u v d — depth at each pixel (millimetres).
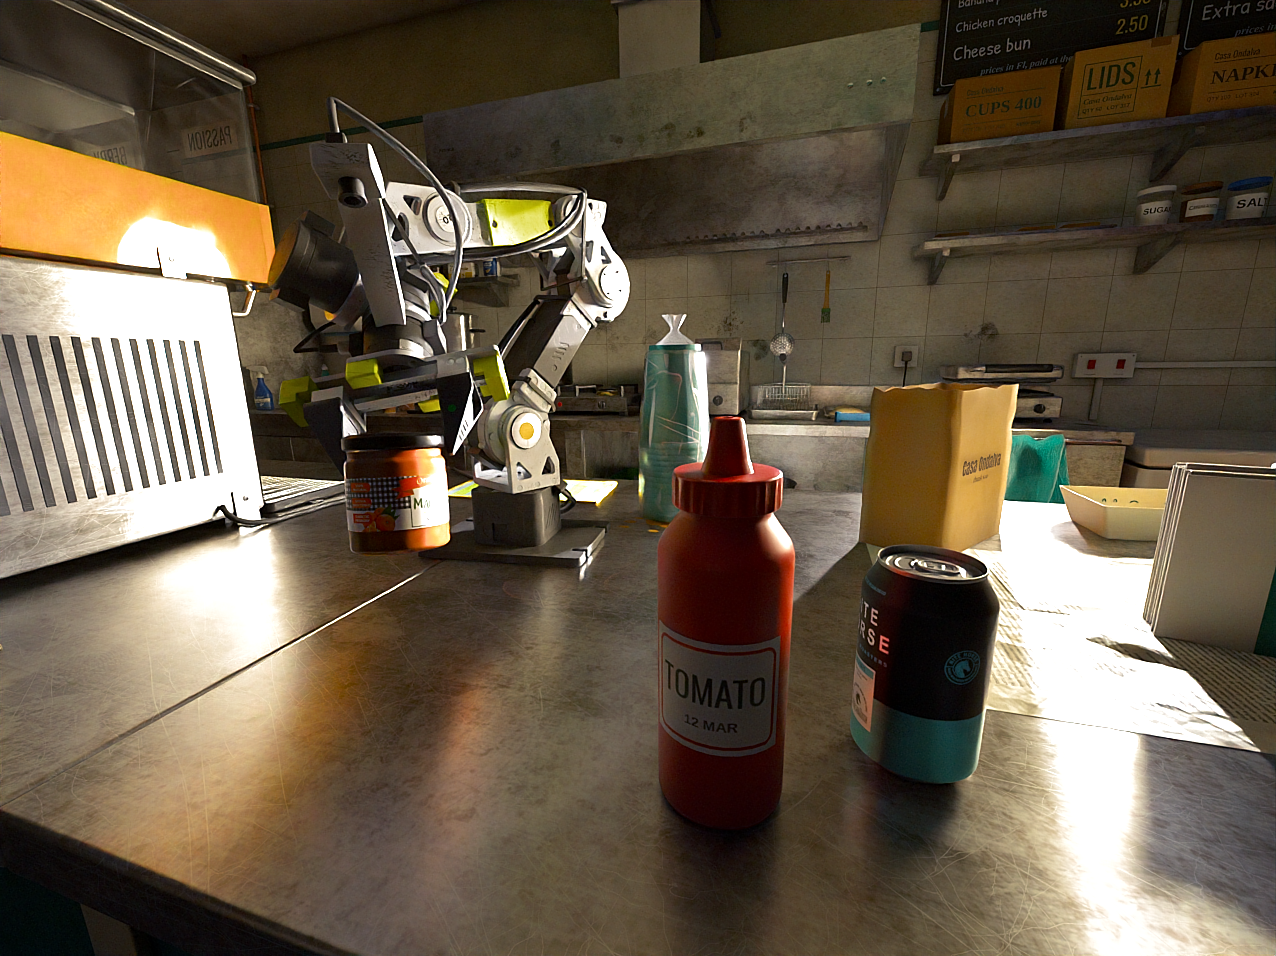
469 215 471
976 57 1962
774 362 2416
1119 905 198
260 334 2820
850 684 335
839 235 2197
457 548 561
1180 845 222
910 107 1501
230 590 490
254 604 460
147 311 583
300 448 2571
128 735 301
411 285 465
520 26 2452
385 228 387
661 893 205
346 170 342
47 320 507
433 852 224
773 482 209
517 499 553
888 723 252
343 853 224
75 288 525
